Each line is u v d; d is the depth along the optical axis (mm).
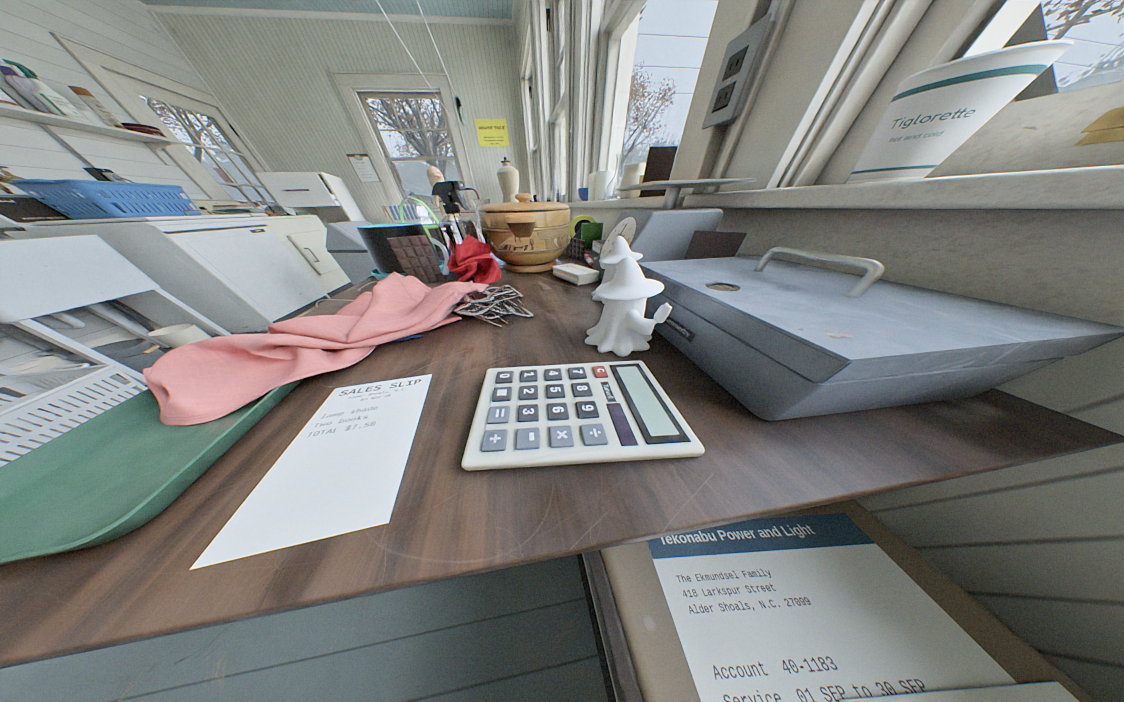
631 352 252
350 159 2674
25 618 97
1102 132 180
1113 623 185
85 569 110
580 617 486
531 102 2398
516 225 439
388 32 2119
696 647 173
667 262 308
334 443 165
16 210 1133
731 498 126
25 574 109
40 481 146
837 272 241
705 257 366
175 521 126
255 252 1641
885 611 184
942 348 120
